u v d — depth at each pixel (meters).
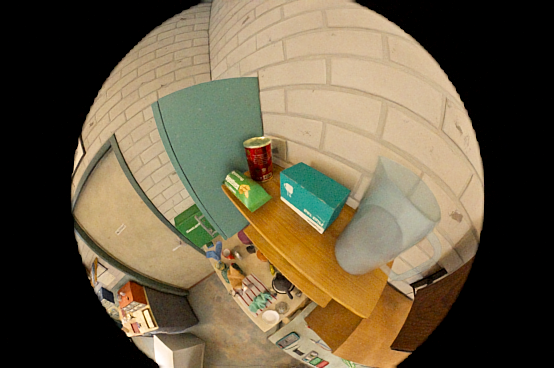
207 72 0.361
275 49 0.146
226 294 1.282
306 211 0.233
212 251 0.957
